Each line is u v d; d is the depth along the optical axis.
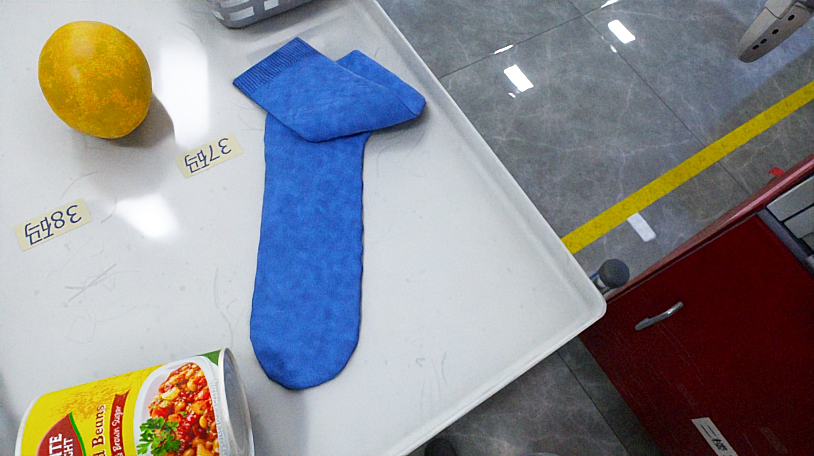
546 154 1.479
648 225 1.420
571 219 1.400
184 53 0.452
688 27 1.767
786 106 1.665
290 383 0.344
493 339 0.378
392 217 0.409
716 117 1.611
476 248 0.406
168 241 0.381
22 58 0.432
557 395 1.202
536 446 1.150
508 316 0.386
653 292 0.871
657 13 1.778
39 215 0.378
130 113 0.377
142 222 0.384
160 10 0.469
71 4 0.461
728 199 1.487
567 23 1.707
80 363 0.340
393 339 0.370
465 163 0.437
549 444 1.155
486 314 0.385
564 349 1.249
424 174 0.428
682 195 1.474
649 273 0.870
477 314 0.384
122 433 0.259
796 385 0.703
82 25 0.369
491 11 1.690
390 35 0.472
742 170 1.536
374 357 0.363
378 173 0.424
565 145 1.500
